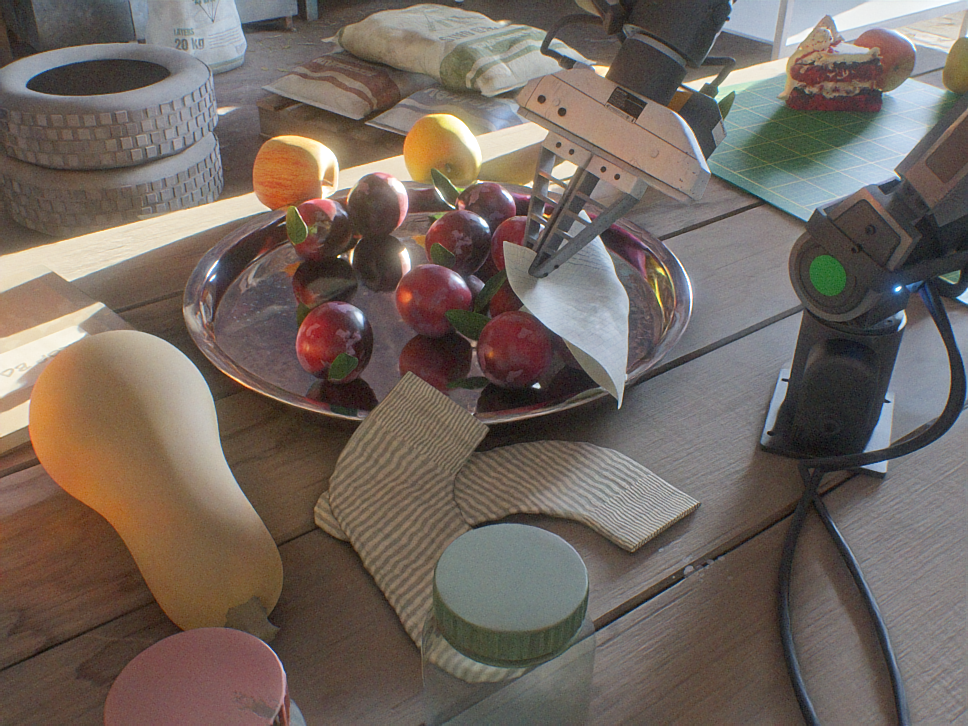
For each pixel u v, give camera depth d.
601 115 0.702
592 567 0.584
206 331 0.742
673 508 0.618
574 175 0.711
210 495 0.532
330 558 0.588
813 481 0.633
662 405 0.720
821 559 0.591
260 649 0.388
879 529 0.613
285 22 4.441
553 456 0.662
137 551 0.528
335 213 0.865
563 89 0.721
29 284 0.826
